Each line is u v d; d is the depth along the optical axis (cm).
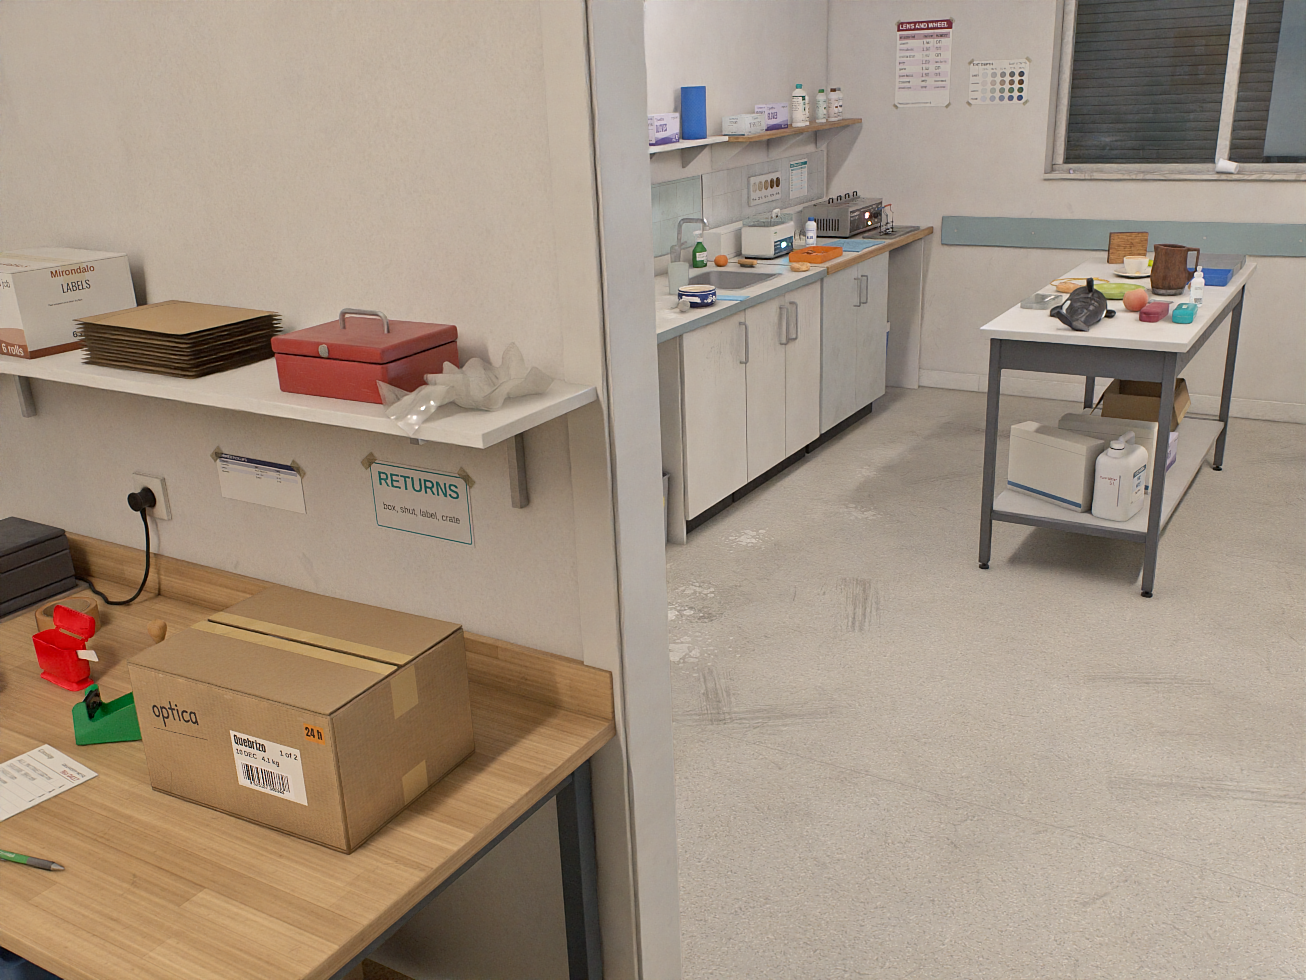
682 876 291.3
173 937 144.2
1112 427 455.9
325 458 204.7
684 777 330.9
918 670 382.5
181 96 195.8
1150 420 504.6
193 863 157.3
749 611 427.5
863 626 413.0
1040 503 452.6
